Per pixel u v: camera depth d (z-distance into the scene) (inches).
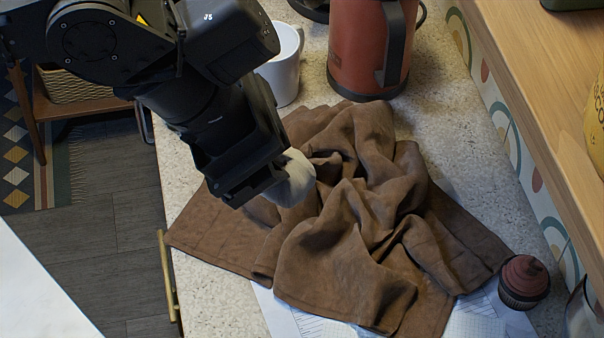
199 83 24.37
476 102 47.86
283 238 40.35
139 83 23.42
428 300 39.76
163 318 77.58
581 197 17.40
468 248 40.90
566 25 20.64
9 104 93.15
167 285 44.82
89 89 83.64
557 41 20.27
